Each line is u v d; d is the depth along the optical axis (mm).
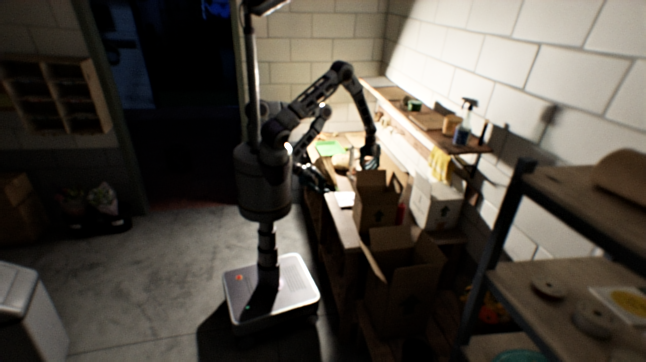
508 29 1768
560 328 1046
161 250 3330
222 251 3330
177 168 4695
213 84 8719
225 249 3355
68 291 2909
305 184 2303
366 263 2333
